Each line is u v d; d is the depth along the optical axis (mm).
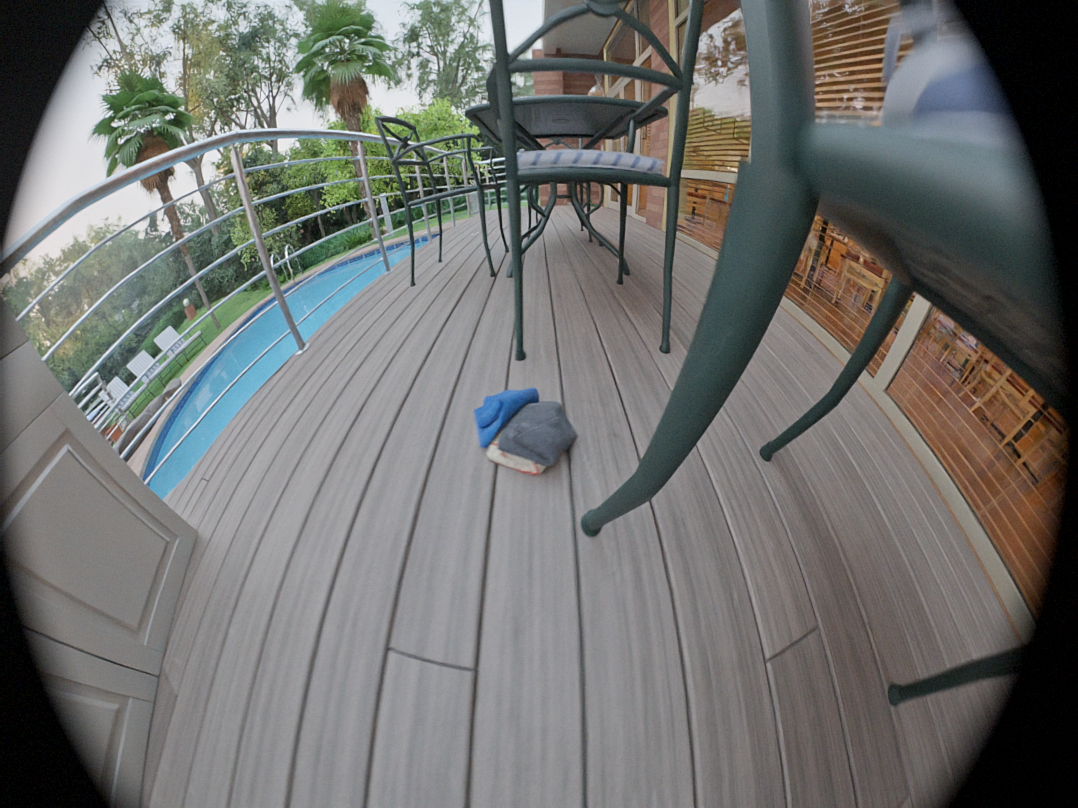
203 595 196
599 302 936
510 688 224
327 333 1057
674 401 133
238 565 276
